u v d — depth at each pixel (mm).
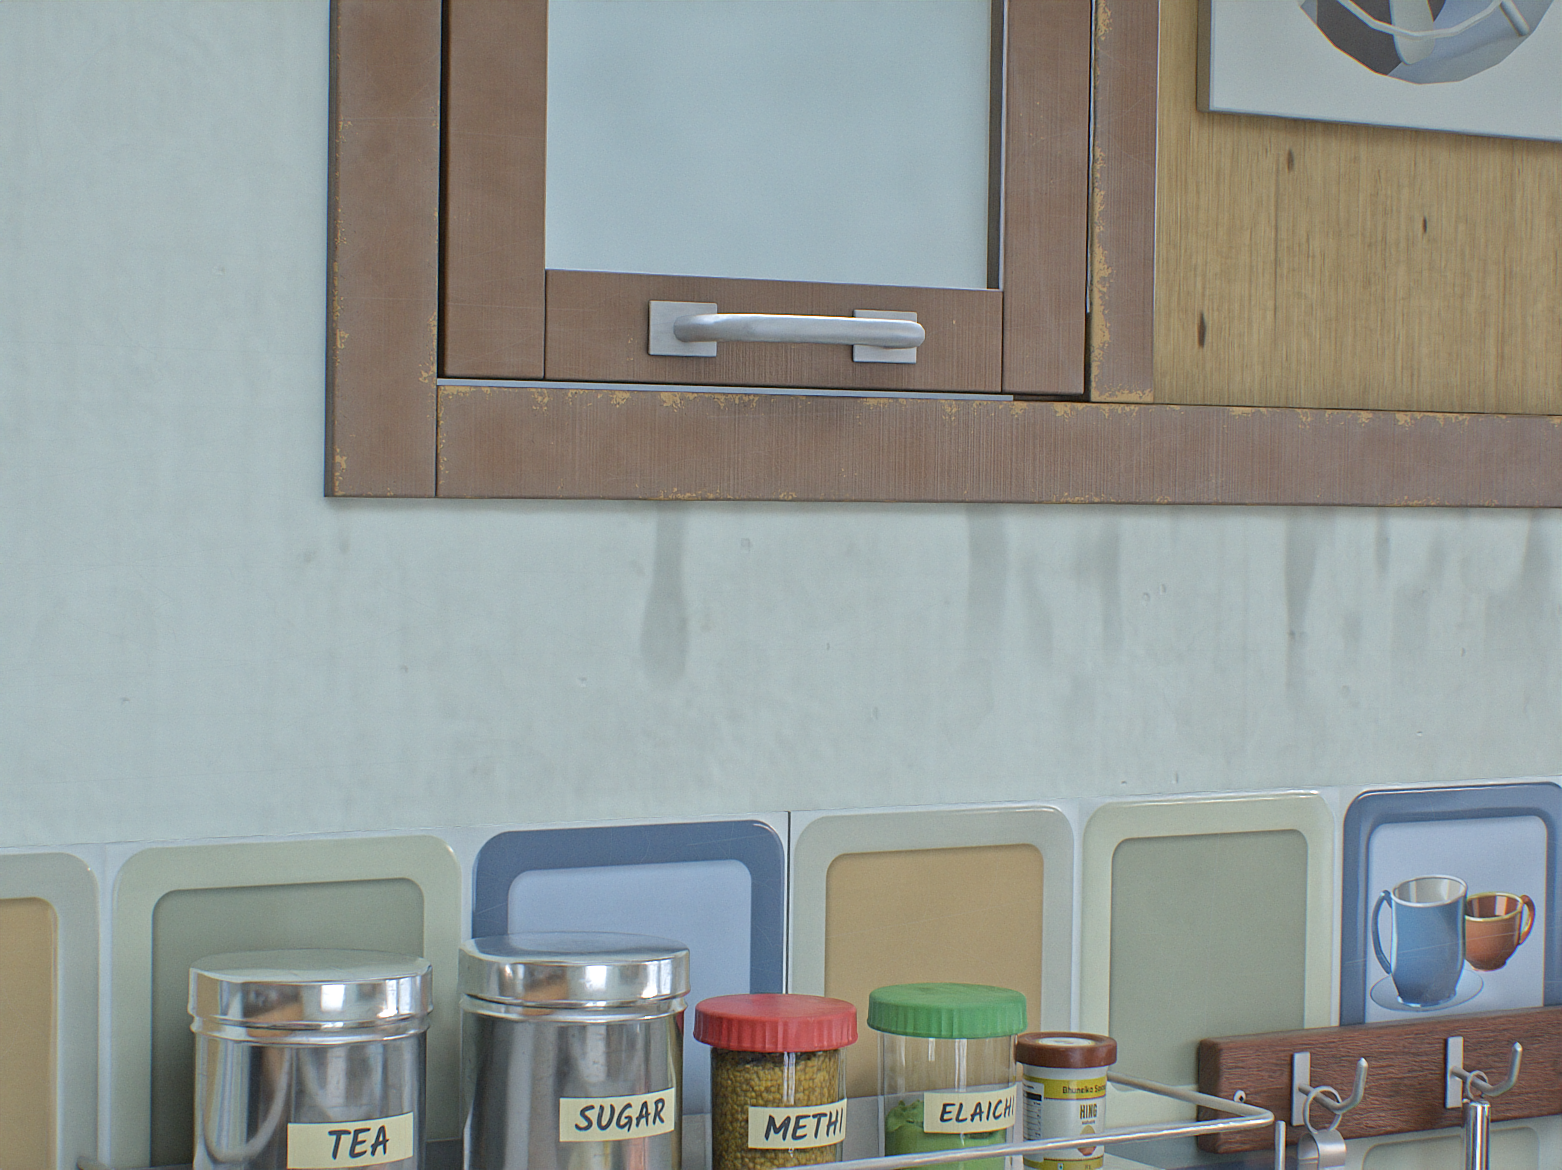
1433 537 1691
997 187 1545
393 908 1397
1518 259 1730
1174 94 1613
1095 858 1581
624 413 1442
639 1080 1325
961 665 1546
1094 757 1587
